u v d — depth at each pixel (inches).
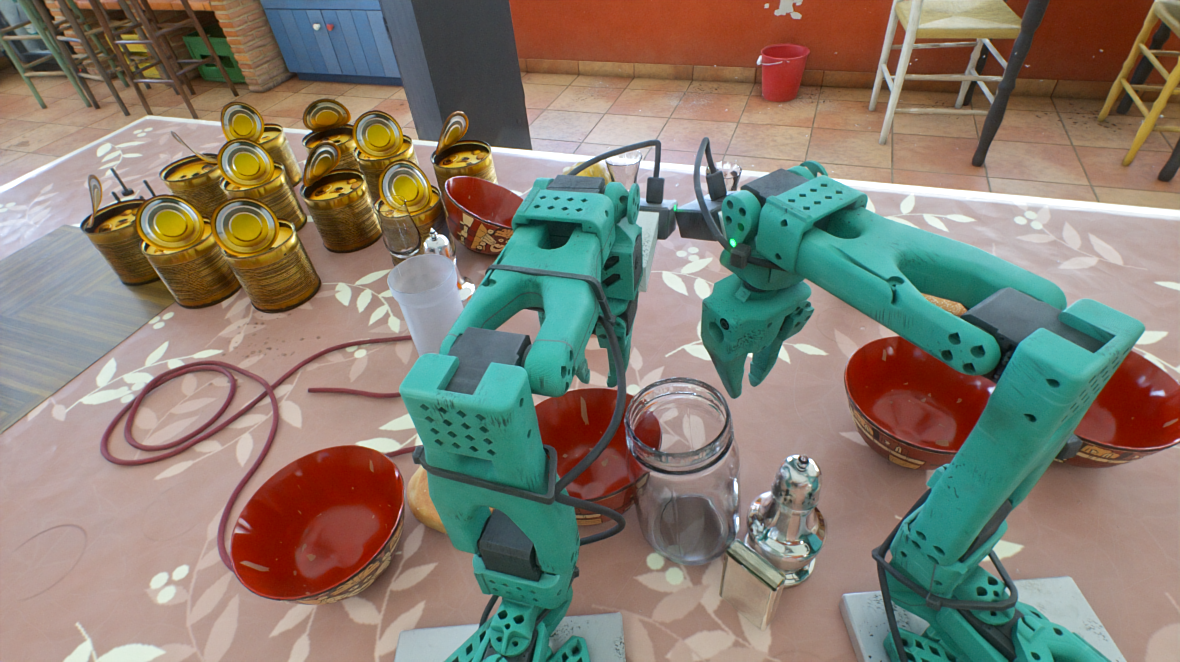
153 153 43.91
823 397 21.91
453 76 83.62
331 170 31.98
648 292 27.26
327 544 18.72
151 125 47.46
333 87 139.68
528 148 97.58
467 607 17.28
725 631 16.21
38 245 35.10
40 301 30.73
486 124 90.46
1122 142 91.44
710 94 118.29
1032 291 10.24
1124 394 19.12
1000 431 9.91
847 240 11.74
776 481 15.04
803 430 20.90
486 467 10.74
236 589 18.26
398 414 23.01
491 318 11.65
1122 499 18.07
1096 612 15.81
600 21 123.38
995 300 10.10
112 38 124.13
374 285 29.42
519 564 12.52
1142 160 87.16
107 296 30.56
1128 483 18.43
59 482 21.91
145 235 26.55
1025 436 9.56
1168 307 23.85
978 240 28.01
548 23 127.42
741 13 113.32
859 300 11.30
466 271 29.65
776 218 12.23
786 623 16.24
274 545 17.75
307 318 27.91
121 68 133.54
